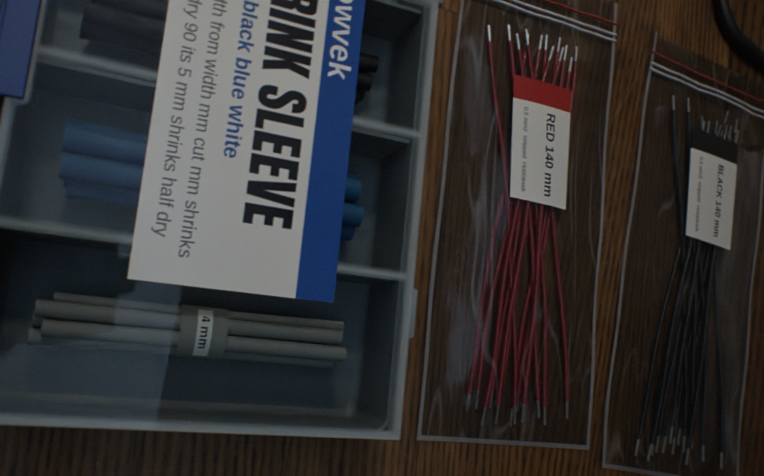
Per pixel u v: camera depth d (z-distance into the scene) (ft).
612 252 0.843
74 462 0.590
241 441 0.647
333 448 0.681
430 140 0.759
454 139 0.771
